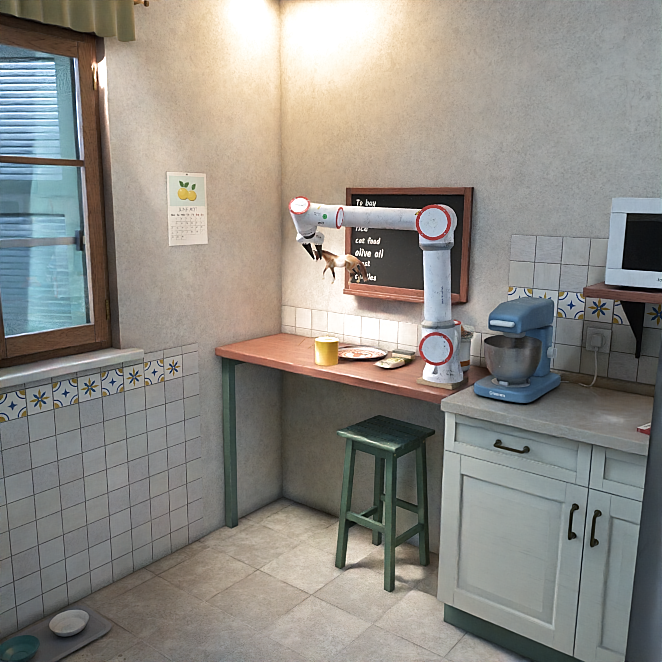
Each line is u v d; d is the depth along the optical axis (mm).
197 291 2915
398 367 2695
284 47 3111
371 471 3166
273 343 3120
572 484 2065
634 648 309
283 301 3353
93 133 2451
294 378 3385
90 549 2639
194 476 3031
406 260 2861
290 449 3478
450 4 2581
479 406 2193
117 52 2464
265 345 3076
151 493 2846
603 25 2259
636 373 2353
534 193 2489
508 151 2526
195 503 3058
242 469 3290
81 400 2522
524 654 2326
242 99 2980
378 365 2660
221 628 2465
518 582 2232
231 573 2828
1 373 2257
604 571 2045
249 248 3133
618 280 1969
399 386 2435
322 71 2999
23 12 2142
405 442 2644
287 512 3384
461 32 2571
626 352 2364
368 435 2719
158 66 2611
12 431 2323
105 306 2583
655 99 2196
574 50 2328
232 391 3095
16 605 2419
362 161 2938
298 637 2419
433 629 2472
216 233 2959
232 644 2377
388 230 2894
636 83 2223
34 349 2377
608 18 2246
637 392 2350
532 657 2308
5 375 2233
